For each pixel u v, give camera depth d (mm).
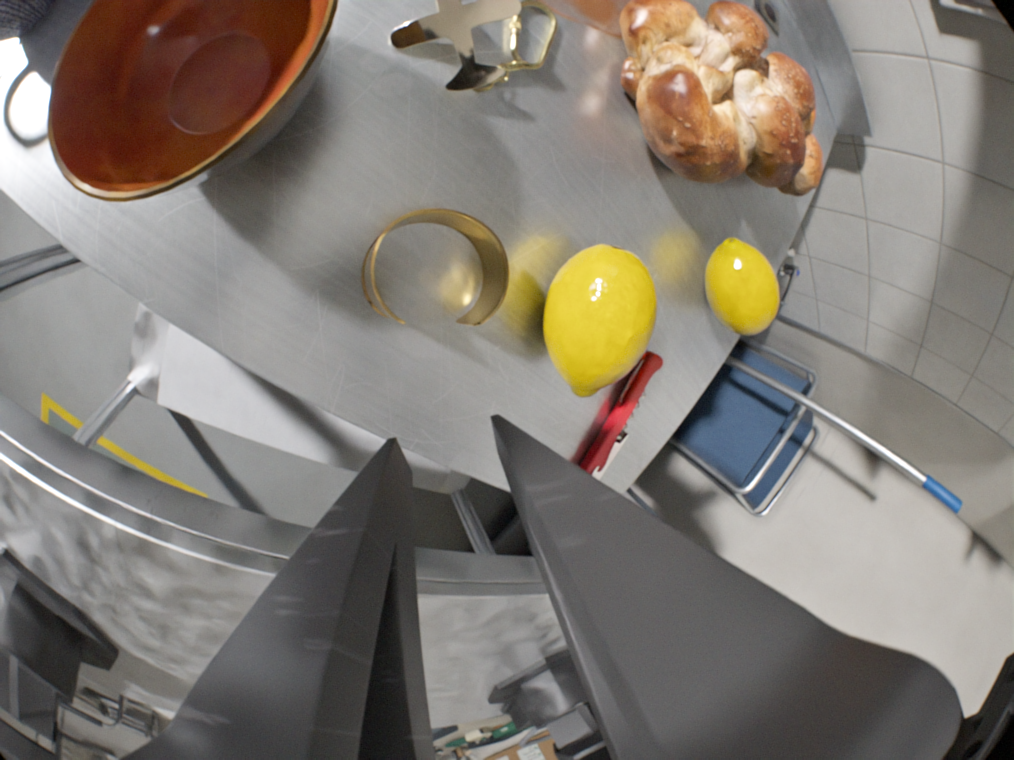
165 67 66
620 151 179
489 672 349
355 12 99
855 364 652
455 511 1480
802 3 131
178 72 73
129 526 122
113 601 125
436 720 409
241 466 1030
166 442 878
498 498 1543
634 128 175
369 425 194
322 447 861
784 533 1009
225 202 119
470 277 181
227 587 161
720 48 115
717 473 918
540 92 149
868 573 659
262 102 98
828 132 248
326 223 143
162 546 133
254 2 67
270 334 153
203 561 148
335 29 101
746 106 138
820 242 481
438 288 177
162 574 138
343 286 158
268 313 149
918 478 321
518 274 190
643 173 190
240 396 722
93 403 697
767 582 962
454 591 246
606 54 148
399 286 169
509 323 201
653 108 142
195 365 646
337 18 98
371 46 112
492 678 366
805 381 831
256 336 150
